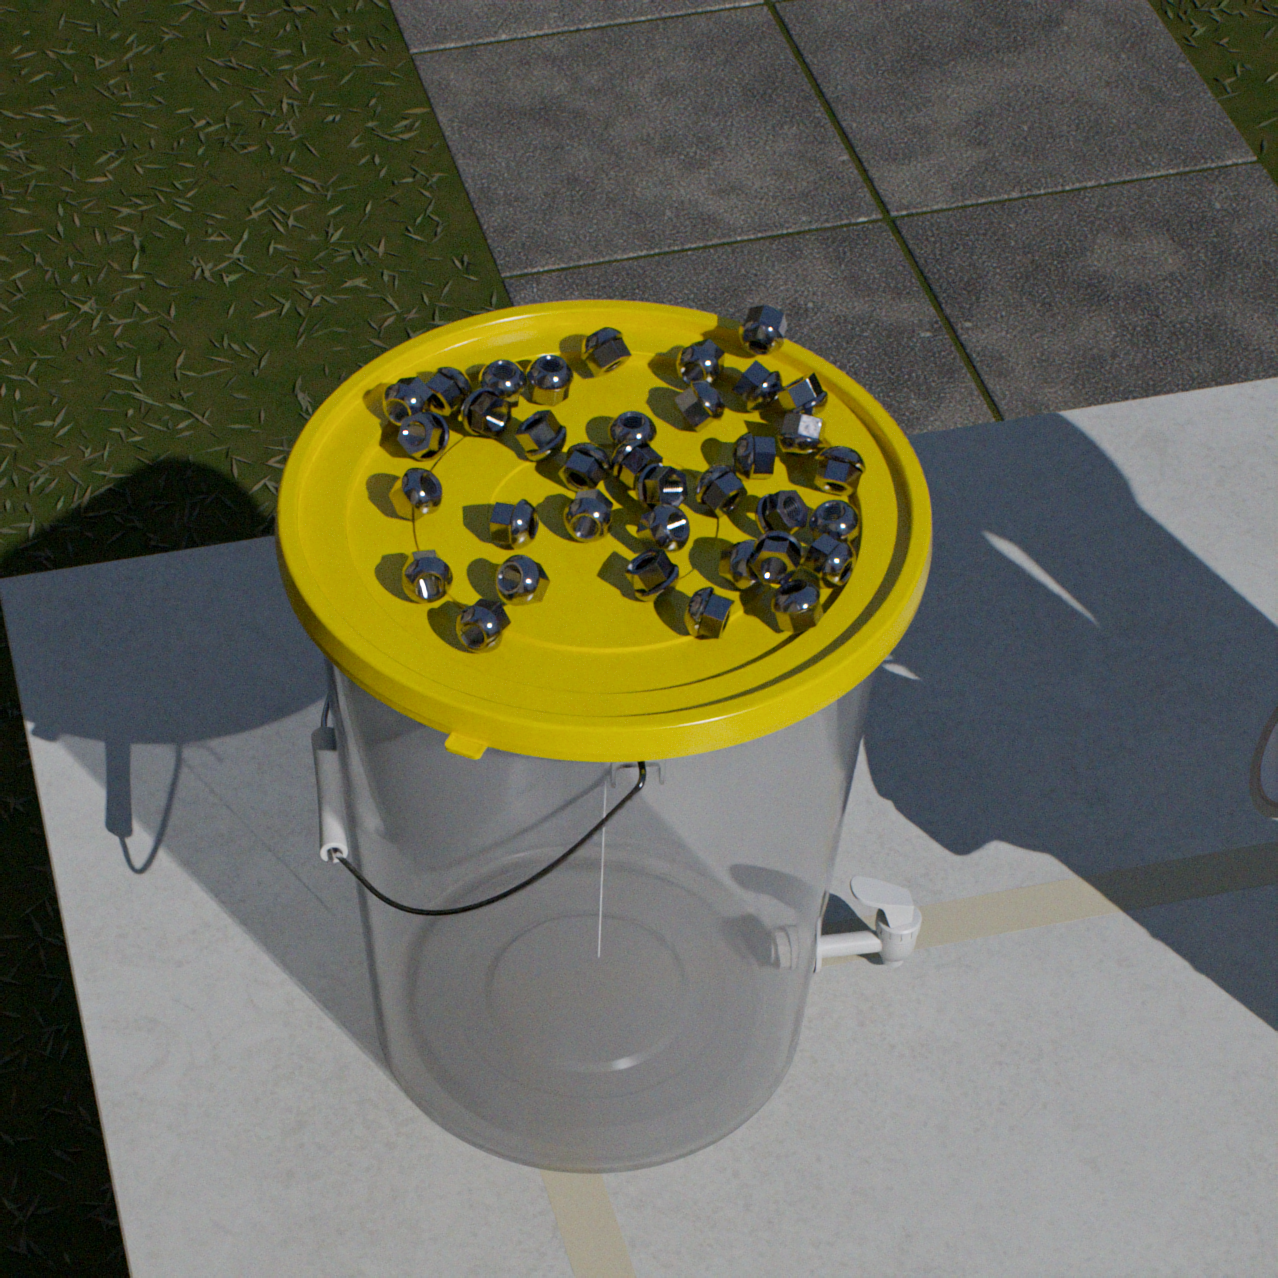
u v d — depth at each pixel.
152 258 3.661
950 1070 1.727
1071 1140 1.695
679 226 3.693
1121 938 1.791
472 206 3.724
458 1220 1.661
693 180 3.754
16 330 3.572
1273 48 3.942
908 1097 1.715
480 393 1.497
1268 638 1.956
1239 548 2.012
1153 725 1.905
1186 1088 1.718
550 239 3.677
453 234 3.690
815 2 4.008
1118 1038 1.742
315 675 1.937
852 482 1.466
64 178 3.761
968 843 1.841
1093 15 3.985
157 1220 1.662
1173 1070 1.727
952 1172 1.681
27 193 3.738
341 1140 1.697
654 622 1.424
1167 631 1.961
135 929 1.798
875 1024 1.749
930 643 1.954
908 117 3.838
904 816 1.856
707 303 3.595
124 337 3.563
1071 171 3.762
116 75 3.911
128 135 3.826
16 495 3.382
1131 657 1.945
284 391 3.498
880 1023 1.750
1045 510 2.037
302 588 1.421
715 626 1.401
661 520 1.431
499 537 1.448
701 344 1.522
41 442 3.441
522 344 1.552
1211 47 3.944
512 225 3.695
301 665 1.943
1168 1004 1.758
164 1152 1.692
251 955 1.785
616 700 1.384
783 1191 1.673
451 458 1.501
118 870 1.829
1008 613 1.972
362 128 3.834
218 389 3.500
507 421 1.502
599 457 1.468
